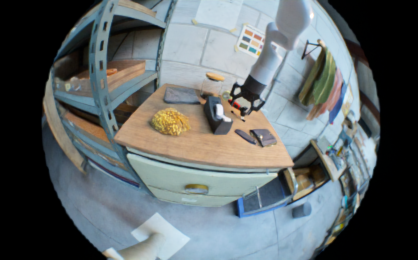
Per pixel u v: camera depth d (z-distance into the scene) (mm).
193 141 287
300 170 1232
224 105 519
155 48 431
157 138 257
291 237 489
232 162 265
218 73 547
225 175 327
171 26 362
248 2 259
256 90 311
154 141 247
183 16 330
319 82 350
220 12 320
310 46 349
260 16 313
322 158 688
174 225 638
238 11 309
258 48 441
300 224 636
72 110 293
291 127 807
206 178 328
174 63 500
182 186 394
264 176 354
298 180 995
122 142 210
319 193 1093
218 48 458
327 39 231
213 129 331
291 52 421
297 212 756
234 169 327
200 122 361
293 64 469
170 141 264
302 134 878
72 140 345
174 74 541
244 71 535
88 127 327
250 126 433
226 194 486
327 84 348
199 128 336
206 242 553
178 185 388
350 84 357
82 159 515
